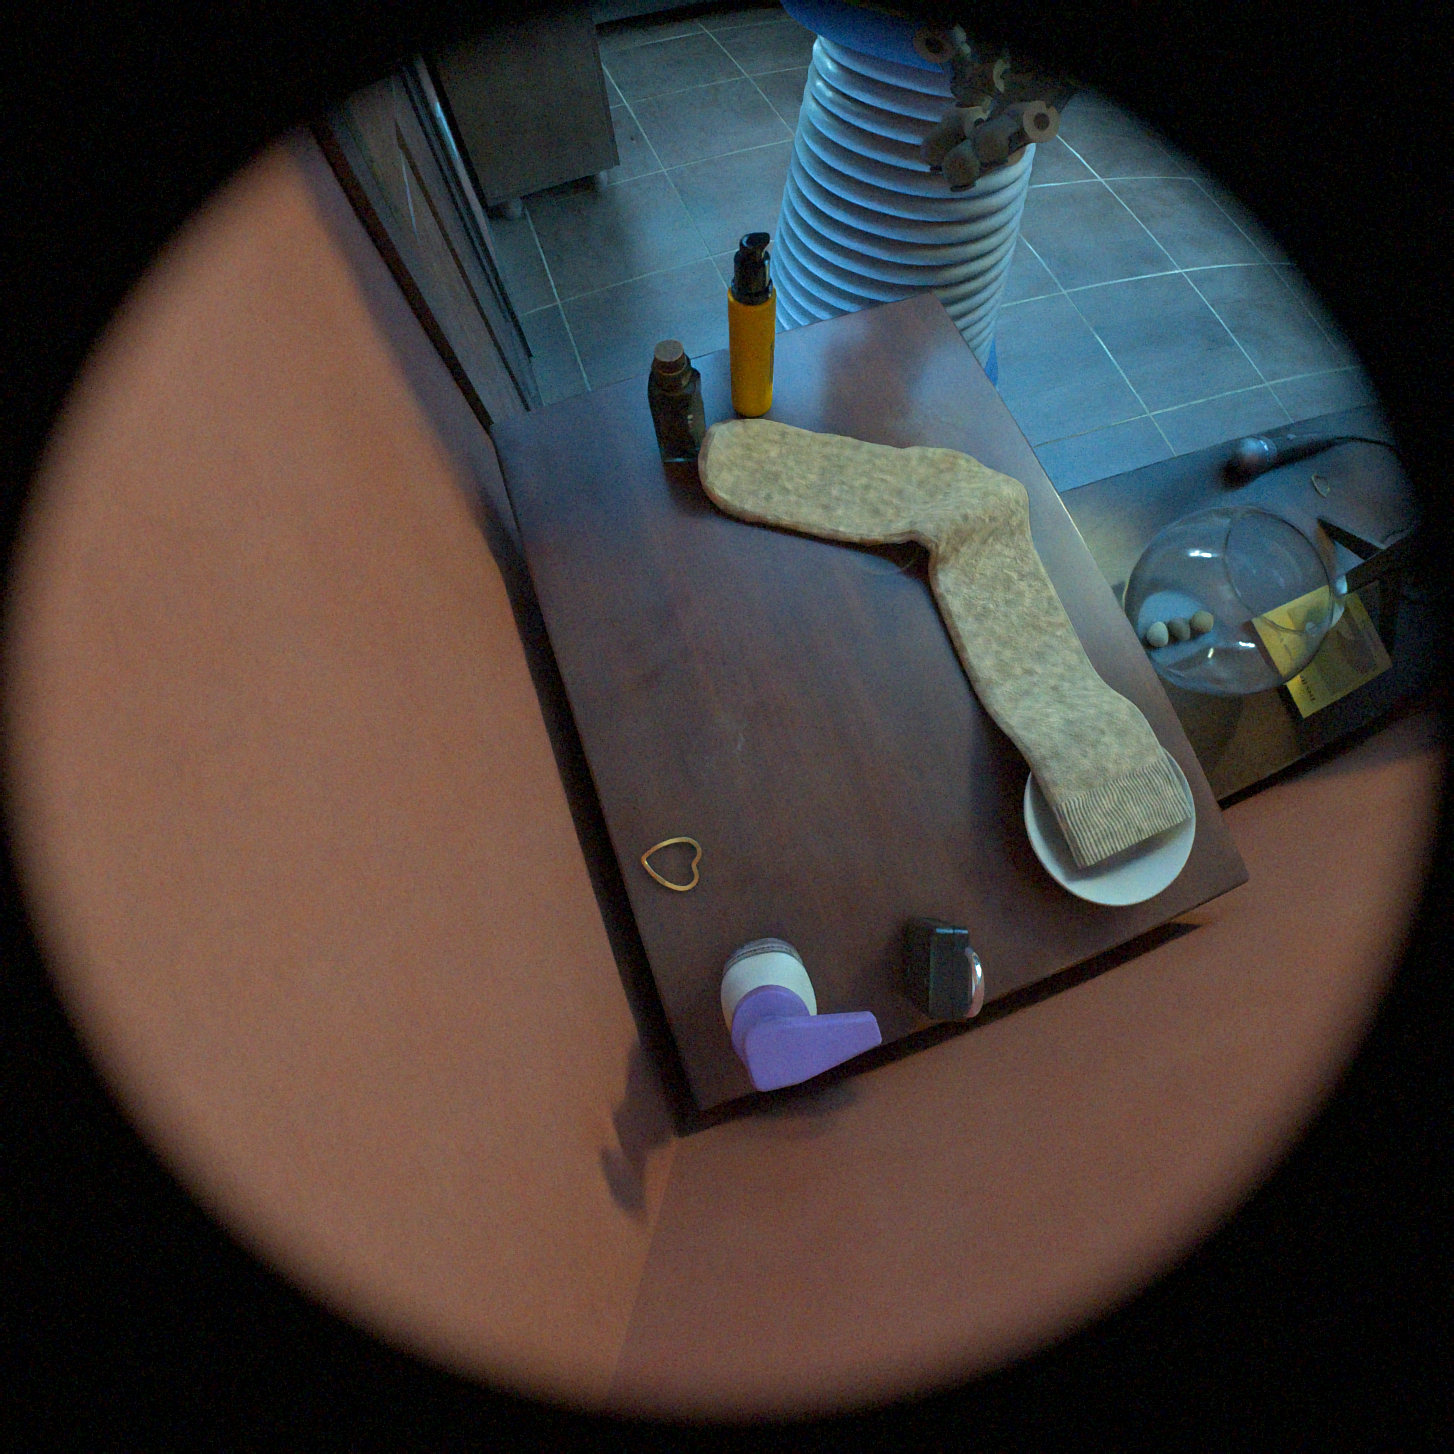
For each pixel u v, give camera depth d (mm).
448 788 239
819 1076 397
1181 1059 244
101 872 87
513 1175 176
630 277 1586
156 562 122
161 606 120
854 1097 345
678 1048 359
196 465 144
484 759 289
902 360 467
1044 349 1481
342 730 179
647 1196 277
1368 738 687
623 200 1666
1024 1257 169
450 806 235
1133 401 1436
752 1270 214
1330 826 449
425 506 328
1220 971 308
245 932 115
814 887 377
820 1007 361
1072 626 406
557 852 350
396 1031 151
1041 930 365
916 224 825
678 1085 425
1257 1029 236
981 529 409
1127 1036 287
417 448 346
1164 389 1442
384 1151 128
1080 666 396
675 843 387
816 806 389
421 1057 157
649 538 438
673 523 440
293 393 210
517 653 419
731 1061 356
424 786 219
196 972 99
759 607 422
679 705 408
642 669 415
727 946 371
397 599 251
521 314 1574
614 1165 255
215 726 127
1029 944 364
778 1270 209
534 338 1549
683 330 1532
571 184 1697
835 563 428
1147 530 748
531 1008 239
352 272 316
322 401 234
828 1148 295
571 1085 247
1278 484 758
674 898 379
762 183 1662
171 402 138
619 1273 213
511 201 1612
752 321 369
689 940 373
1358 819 427
